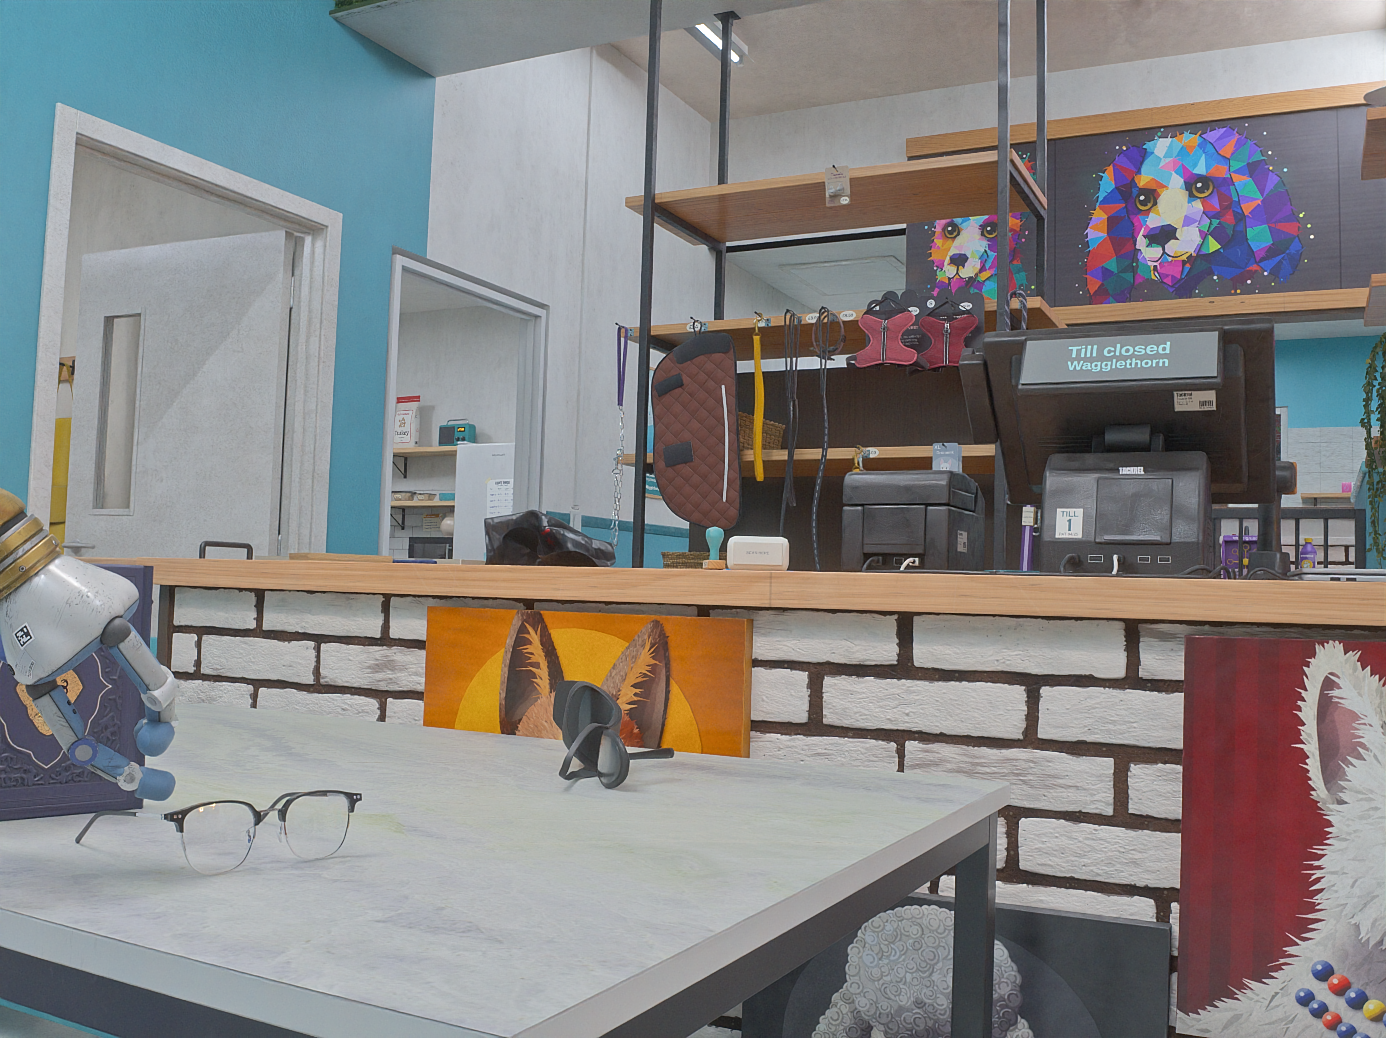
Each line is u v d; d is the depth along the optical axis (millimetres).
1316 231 5246
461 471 7234
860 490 1717
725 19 3974
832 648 1571
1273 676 1321
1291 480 1757
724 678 1608
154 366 4230
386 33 4173
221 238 4151
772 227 3744
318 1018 579
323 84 4022
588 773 1278
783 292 7478
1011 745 1469
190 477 4134
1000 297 3052
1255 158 5373
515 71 4993
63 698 792
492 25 4099
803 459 3286
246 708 1825
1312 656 1305
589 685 1348
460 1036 541
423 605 1859
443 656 1808
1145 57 5591
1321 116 5261
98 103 3261
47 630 759
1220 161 5438
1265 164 5353
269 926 685
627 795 1171
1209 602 1343
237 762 1291
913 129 6091
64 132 3154
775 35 5520
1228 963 1321
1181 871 1349
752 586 1585
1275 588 1315
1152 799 1391
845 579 1531
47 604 762
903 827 1046
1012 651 1471
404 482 8244
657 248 6071
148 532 4192
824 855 925
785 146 6393
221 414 4100
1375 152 2922
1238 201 5395
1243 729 1331
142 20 3382
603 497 5619
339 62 4088
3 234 3021
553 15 4016
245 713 1758
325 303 4022
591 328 5525
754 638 1619
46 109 3122
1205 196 5458
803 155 6345
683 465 3371
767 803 1149
